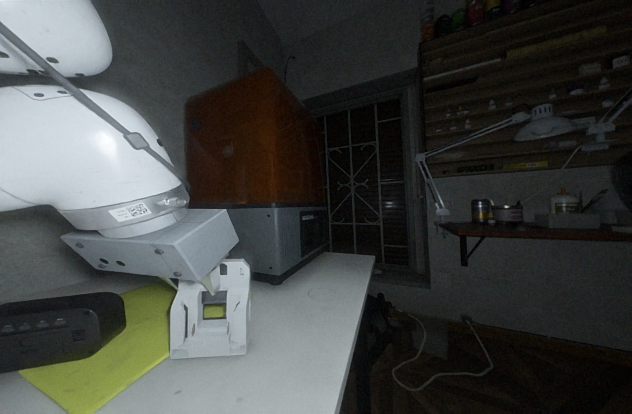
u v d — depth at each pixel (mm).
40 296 367
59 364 200
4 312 195
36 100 92
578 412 631
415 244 1284
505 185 968
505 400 675
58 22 93
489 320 996
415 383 747
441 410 647
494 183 986
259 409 151
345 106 1485
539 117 774
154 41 647
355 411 651
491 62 936
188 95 751
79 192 111
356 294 343
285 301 324
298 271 473
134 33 595
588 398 675
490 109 932
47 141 95
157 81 649
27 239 402
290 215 413
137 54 600
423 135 1060
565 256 883
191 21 778
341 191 1556
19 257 393
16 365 191
